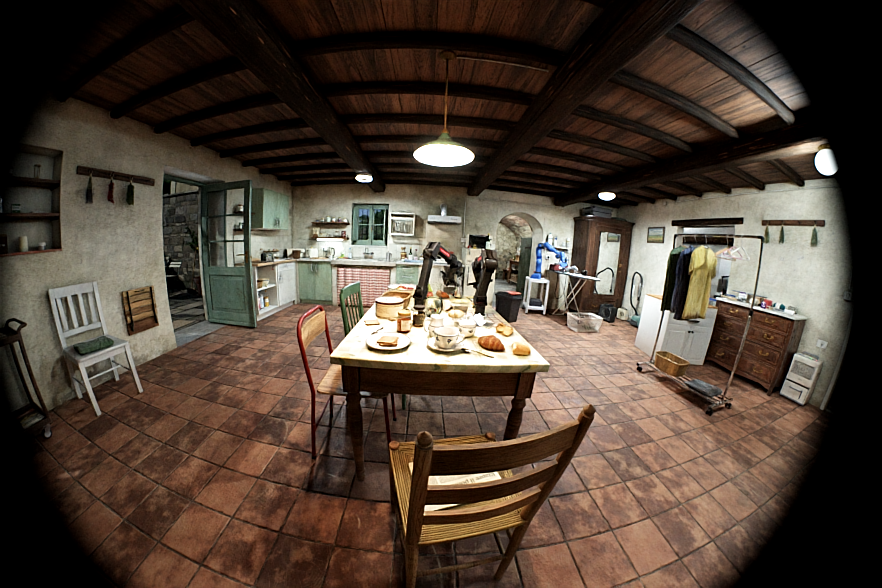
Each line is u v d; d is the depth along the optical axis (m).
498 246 9.644
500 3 0.772
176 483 0.775
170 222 4.773
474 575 0.625
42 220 0.790
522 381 0.926
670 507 0.716
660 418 1.401
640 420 1.428
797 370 1.037
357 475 1.063
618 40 0.650
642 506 0.779
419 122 2.058
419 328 1.245
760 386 1.430
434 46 1.073
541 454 0.398
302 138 2.482
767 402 1.169
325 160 3.317
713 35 0.481
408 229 4.542
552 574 0.585
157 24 0.549
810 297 1.038
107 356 1.079
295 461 1.132
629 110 1.386
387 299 1.439
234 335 2.731
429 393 0.957
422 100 1.779
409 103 1.833
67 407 0.840
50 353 0.811
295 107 1.462
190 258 4.947
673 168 1.798
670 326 2.247
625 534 0.669
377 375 0.945
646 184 2.342
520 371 0.875
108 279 1.356
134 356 1.611
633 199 3.802
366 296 4.454
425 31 1.016
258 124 2.006
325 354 2.516
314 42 1.027
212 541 0.587
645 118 1.413
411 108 1.918
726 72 0.593
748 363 1.555
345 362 0.878
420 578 0.618
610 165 2.484
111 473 0.641
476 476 0.700
